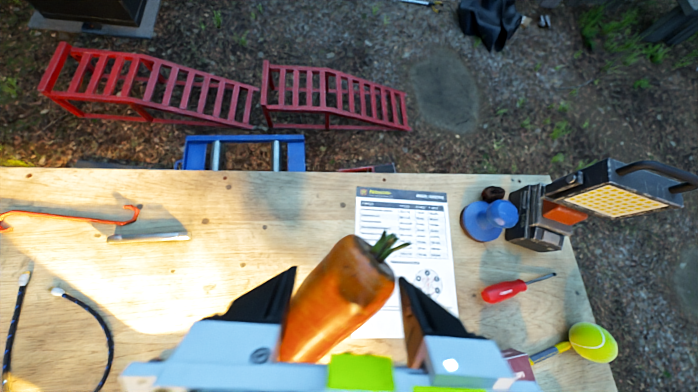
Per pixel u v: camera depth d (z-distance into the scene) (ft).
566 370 1.567
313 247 1.600
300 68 4.657
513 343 1.576
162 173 1.623
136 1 5.025
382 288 0.561
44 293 1.343
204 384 0.325
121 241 1.437
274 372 0.352
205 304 1.422
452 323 0.505
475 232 1.702
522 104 5.883
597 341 1.453
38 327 1.295
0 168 1.509
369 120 4.797
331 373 0.332
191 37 5.242
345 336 0.590
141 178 1.596
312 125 4.947
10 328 1.265
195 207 1.583
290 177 1.730
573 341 1.542
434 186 1.856
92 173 1.567
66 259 1.404
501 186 1.933
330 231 1.647
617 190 1.186
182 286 1.435
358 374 0.336
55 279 1.369
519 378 1.396
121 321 1.347
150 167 4.155
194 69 4.606
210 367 0.344
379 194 1.775
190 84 4.484
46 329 1.297
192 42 5.204
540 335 1.614
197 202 1.594
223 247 1.530
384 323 1.512
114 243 1.460
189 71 4.545
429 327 0.508
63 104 4.076
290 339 0.581
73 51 4.160
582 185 1.262
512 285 1.583
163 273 1.444
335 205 1.708
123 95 4.026
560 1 7.057
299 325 0.577
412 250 1.678
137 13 5.058
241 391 0.329
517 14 6.228
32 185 1.501
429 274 1.642
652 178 1.173
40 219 1.450
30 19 4.870
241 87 4.932
